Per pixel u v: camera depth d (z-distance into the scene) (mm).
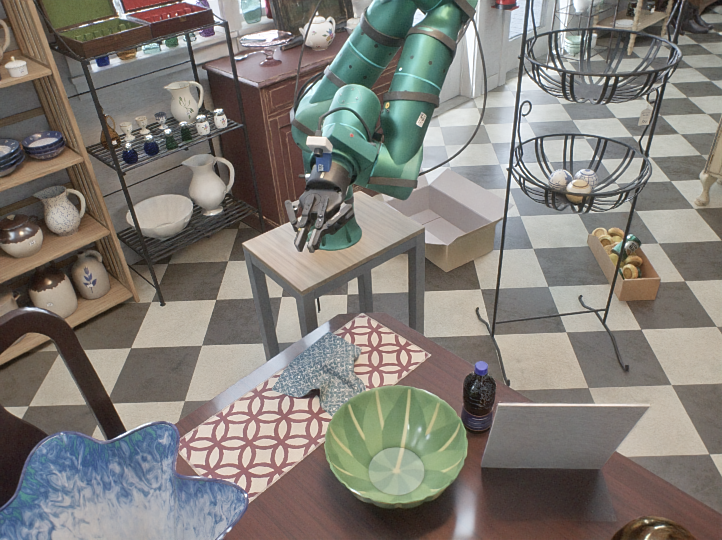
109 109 2658
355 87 1169
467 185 3089
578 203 1973
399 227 1723
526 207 3274
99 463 868
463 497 1064
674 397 2174
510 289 2718
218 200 2860
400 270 2878
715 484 1889
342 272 1578
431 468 1094
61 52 2232
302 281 1543
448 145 3946
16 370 2472
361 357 1355
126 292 2758
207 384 2351
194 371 2412
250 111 2735
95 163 2711
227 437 1196
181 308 2738
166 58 2733
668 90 4493
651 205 3221
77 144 2319
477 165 3698
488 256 2930
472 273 2828
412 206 3225
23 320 1112
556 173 2013
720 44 5270
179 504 856
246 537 1026
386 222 1748
